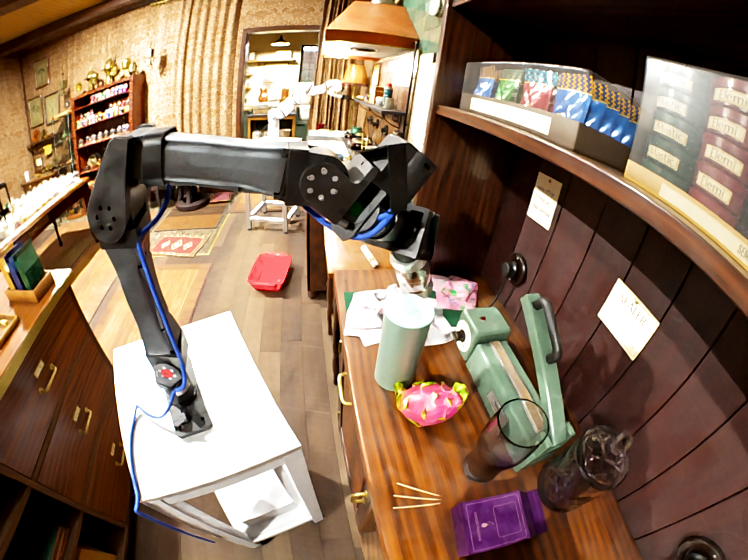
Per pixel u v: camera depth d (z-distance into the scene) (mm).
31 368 360
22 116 1502
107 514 456
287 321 1891
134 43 1959
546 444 358
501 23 491
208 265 2242
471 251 861
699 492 159
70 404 509
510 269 710
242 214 3062
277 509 728
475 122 461
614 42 308
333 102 3243
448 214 776
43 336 443
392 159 312
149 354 354
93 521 449
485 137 670
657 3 123
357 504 831
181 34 2153
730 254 121
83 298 1600
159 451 347
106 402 744
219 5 2086
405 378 525
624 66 316
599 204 462
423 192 728
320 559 774
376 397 530
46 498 294
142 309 315
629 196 203
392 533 320
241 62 2682
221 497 765
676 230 155
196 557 612
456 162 697
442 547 301
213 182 272
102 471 552
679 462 220
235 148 264
